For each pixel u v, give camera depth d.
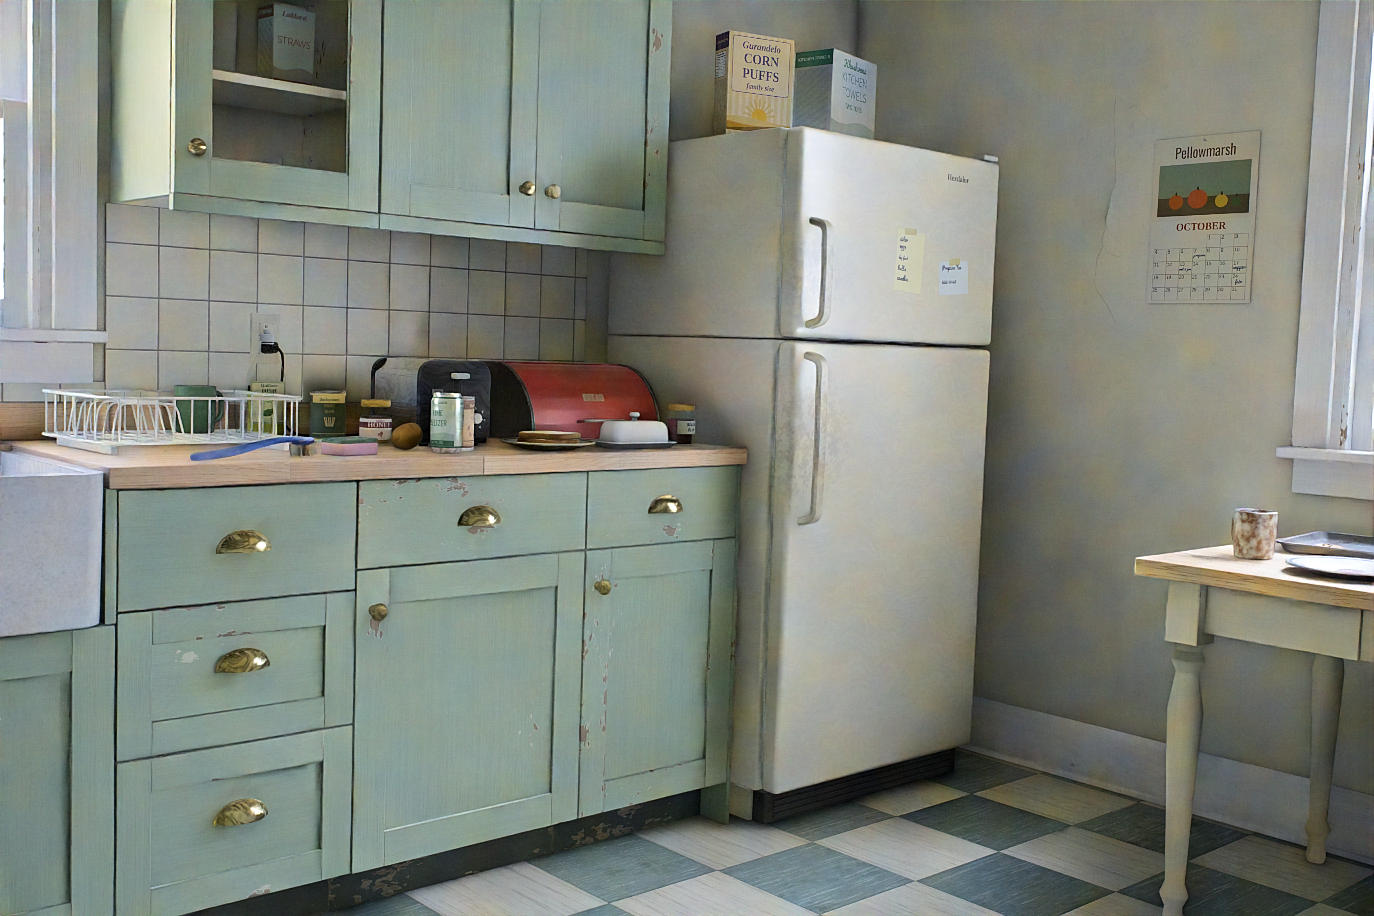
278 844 2.633
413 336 3.433
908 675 3.629
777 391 3.299
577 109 3.319
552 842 3.171
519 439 3.101
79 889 2.385
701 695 3.333
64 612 2.311
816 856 3.212
